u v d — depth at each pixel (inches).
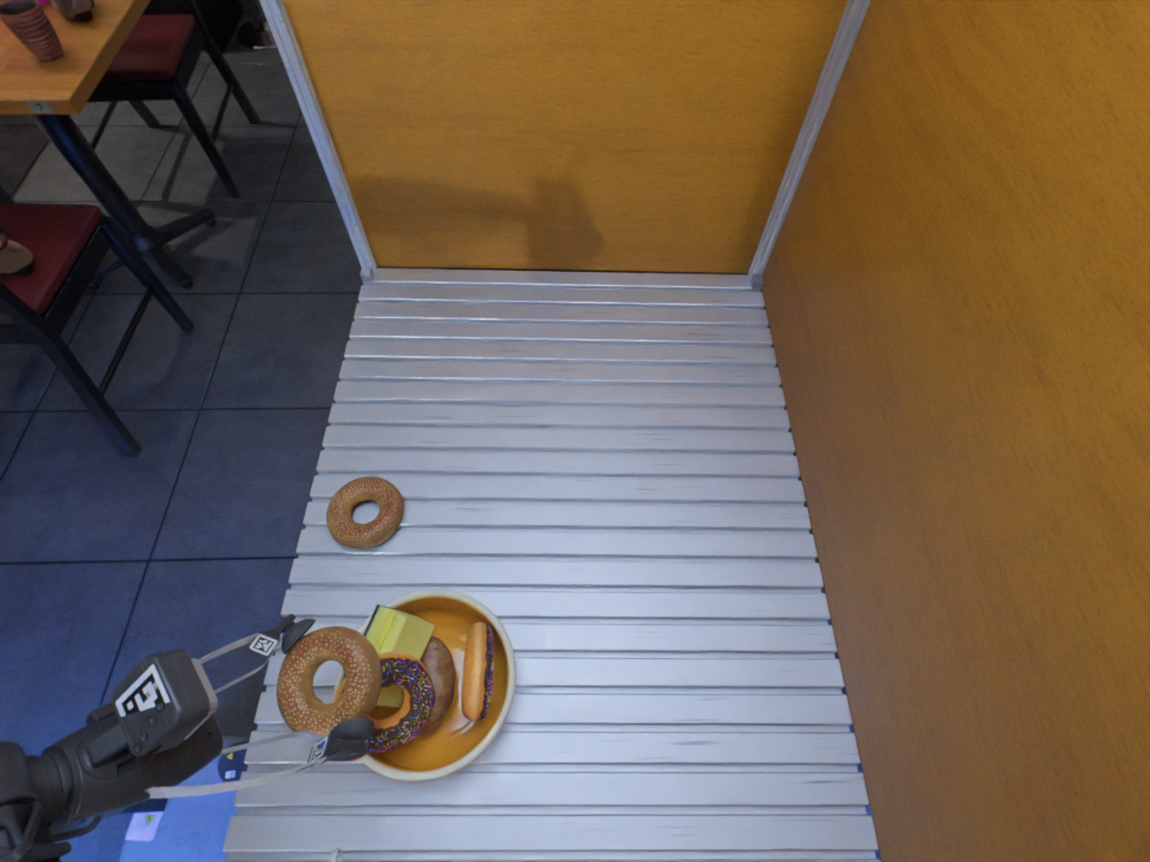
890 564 25.19
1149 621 14.06
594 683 28.88
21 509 62.78
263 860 25.21
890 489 25.26
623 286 42.10
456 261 42.03
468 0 28.06
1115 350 15.01
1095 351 15.58
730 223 39.18
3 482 64.27
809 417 33.71
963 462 20.67
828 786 26.94
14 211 58.93
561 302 41.18
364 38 29.49
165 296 70.14
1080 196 16.09
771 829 26.06
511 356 38.68
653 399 37.27
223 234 83.99
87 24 55.77
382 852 25.70
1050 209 17.09
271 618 57.81
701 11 28.45
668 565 31.92
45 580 59.13
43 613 57.54
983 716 19.53
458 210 38.31
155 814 44.34
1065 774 16.34
